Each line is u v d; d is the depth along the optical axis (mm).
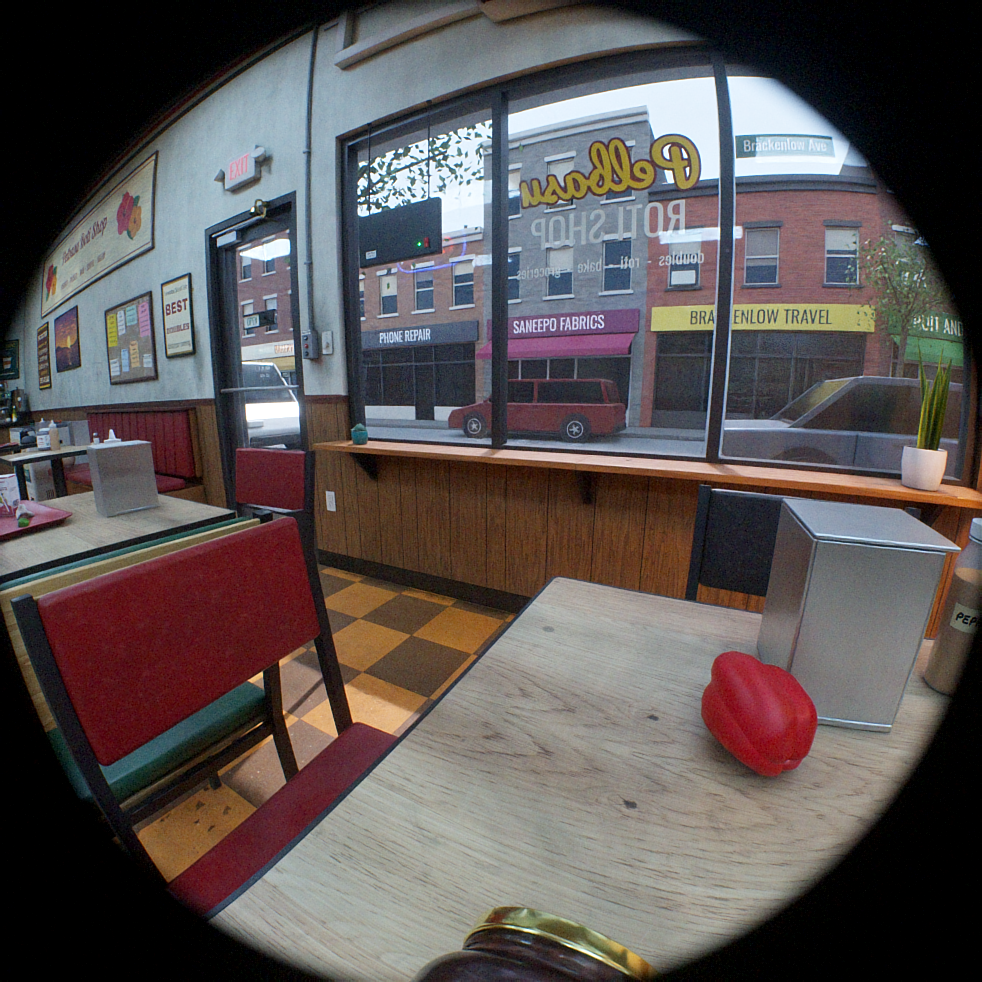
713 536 870
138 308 3190
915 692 359
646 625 522
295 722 1359
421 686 1561
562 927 133
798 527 363
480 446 2043
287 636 644
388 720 1386
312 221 2196
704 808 274
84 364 3968
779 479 1300
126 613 445
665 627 516
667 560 1708
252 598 595
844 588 315
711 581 876
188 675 503
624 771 311
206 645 528
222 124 2399
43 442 2474
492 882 231
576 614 550
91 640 408
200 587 528
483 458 1774
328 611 2104
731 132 1321
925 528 322
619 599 590
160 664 474
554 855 247
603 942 127
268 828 529
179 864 833
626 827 264
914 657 300
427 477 2174
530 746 338
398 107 1833
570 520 1865
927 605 289
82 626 401
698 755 321
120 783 565
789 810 262
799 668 340
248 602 589
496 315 1876
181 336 2945
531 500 1932
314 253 2230
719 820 263
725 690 314
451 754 330
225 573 560
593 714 373
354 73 1897
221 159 2451
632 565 1778
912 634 297
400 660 1717
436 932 201
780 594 398
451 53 1661
